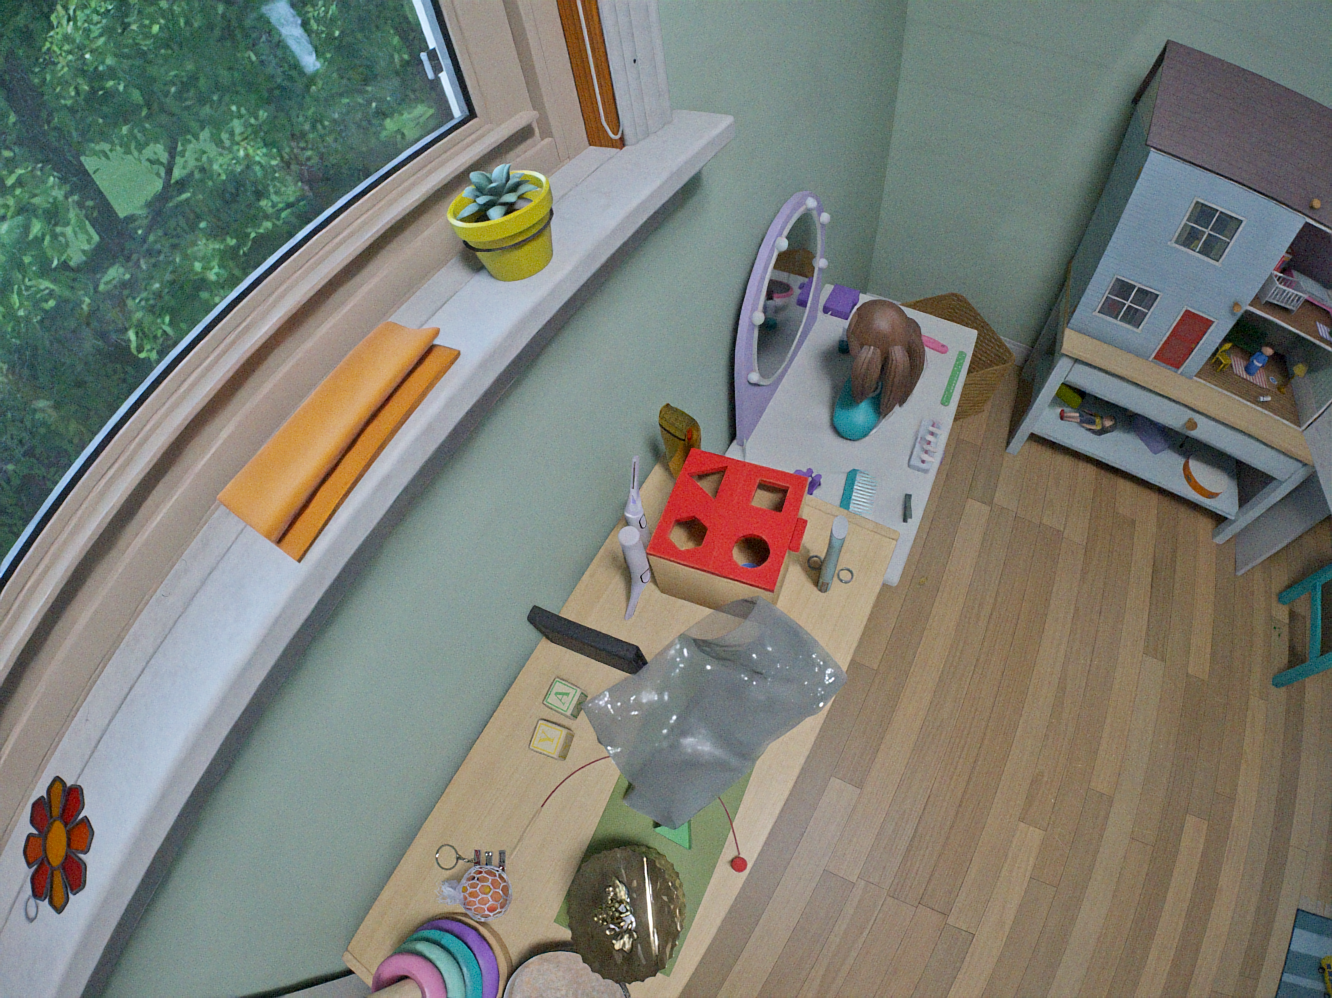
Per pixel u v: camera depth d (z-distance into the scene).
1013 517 1.571
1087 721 1.235
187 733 0.224
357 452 0.295
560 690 0.595
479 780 0.582
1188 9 0.757
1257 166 0.734
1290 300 0.888
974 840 1.141
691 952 0.469
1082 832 1.095
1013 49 1.084
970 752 1.253
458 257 0.399
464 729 0.611
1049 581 1.452
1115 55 0.948
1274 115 0.678
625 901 0.432
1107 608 1.381
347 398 0.303
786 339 1.042
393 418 0.305
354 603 0.396
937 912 1.067
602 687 0.627
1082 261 1.291
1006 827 1.142
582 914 0.431
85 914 0.170
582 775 0.577
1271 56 0.706
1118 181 1.065
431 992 0.369
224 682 0.238
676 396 0.802
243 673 0.246
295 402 0.328
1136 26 0.863
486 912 0.464
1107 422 1.503
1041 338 1.667
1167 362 1.179
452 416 0.331
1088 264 1.214
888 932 1.062
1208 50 0.797
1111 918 0.968
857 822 1.210
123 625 0.255
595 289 0.502
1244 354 1.183
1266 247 0.814
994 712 1.294
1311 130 0.644
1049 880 1.053
